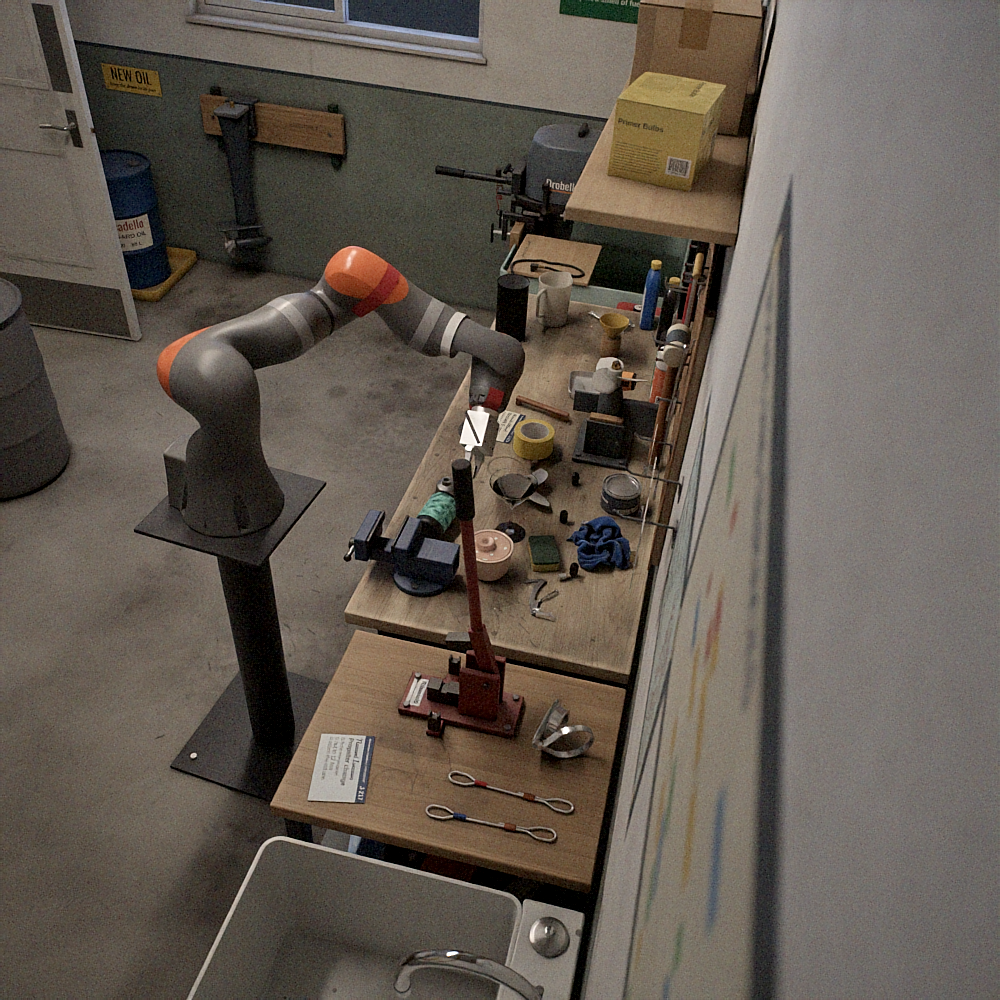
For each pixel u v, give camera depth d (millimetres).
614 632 2098
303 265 5053
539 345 3011
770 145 1019
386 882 1719
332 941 1882
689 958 398
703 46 1595
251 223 4746
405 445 4034
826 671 256
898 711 187
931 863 154
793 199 628
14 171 4016
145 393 4186
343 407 4213
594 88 4148
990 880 131
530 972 1563
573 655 2039
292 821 1760
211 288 4940
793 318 494
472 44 4210
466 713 1875
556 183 3741
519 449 2549
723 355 1113
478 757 1826
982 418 172
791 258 565
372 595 2131
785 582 352
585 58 4077
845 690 232
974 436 175
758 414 565
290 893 1817
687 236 1388
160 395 4183
